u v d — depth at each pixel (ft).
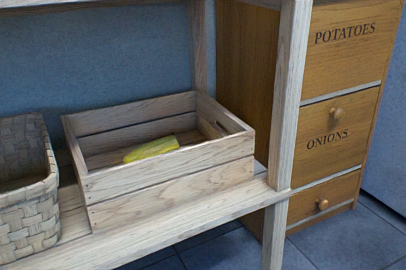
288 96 2.155
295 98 2.191
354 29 2.784
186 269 3.301
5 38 2.595
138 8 2.950
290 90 2.141
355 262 3.339
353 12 2.702
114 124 2.894
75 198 2.495
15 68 2.708
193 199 2.445
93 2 2.650
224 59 3.290
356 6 2.691
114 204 2.149
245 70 3.011
